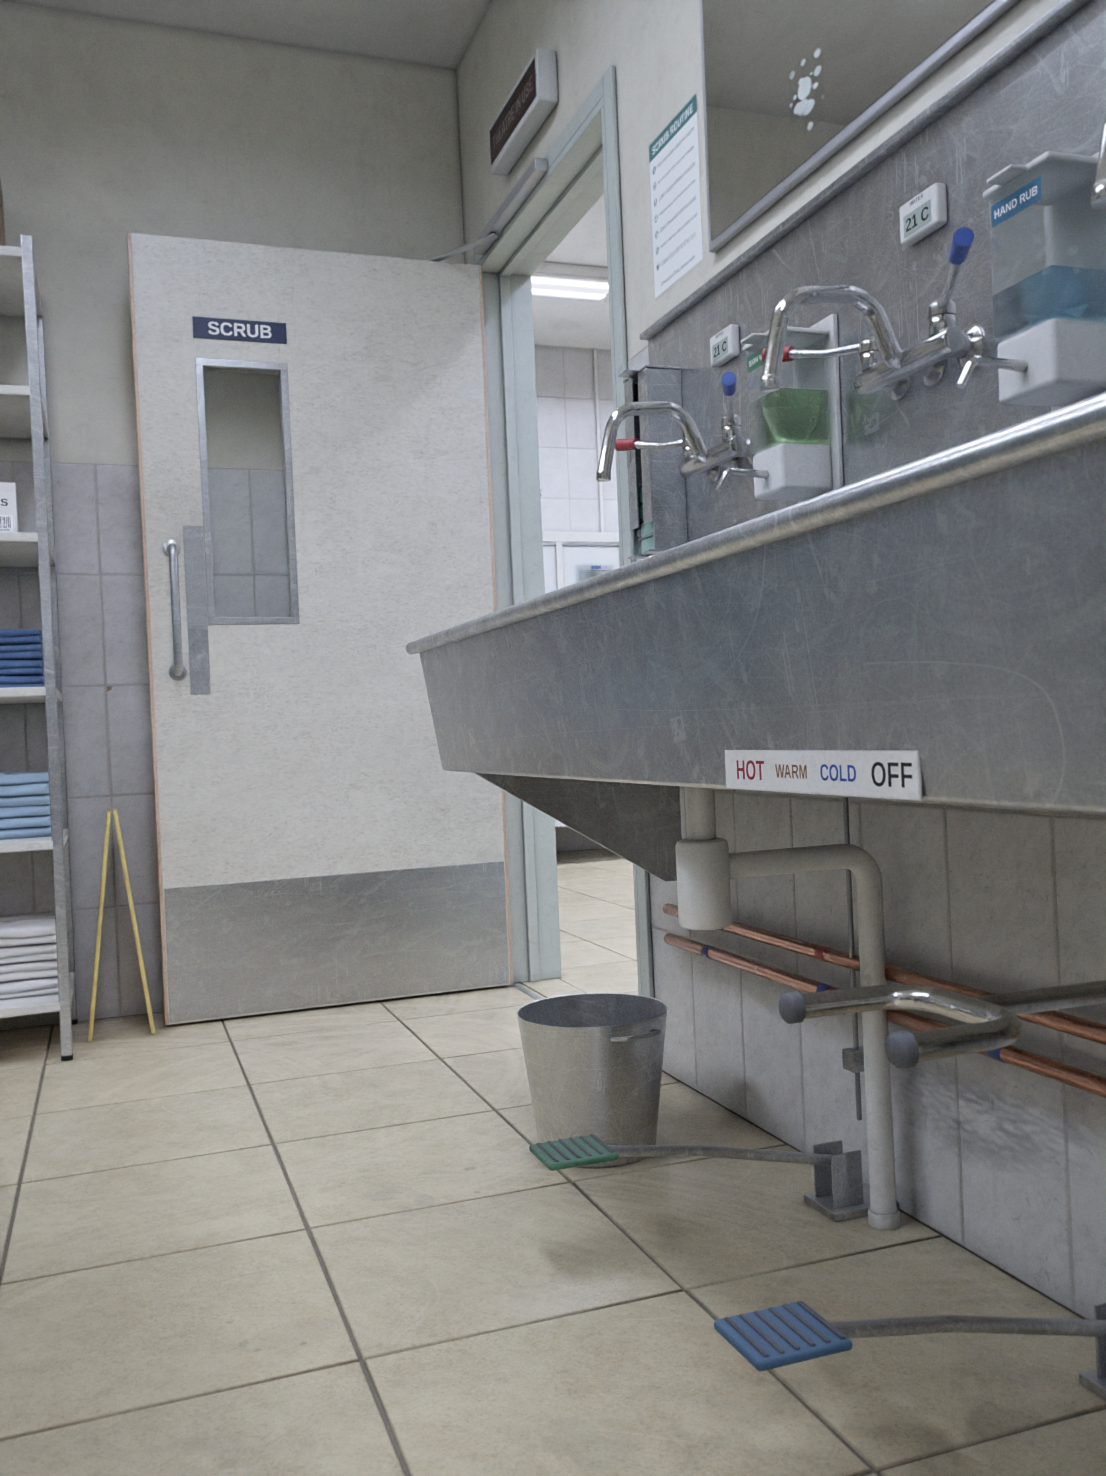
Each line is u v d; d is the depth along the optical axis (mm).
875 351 1692
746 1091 2269
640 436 2369
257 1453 1282
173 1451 1293
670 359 2400
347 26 3467
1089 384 1333
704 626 1218
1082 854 1454
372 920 3398
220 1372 1448
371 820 3399
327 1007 3376
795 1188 1931
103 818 3366
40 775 3034
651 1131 2098
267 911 3303
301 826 3335
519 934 3596
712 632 1204
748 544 1087
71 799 3340
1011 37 1512
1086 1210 1477
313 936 3343
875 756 980
